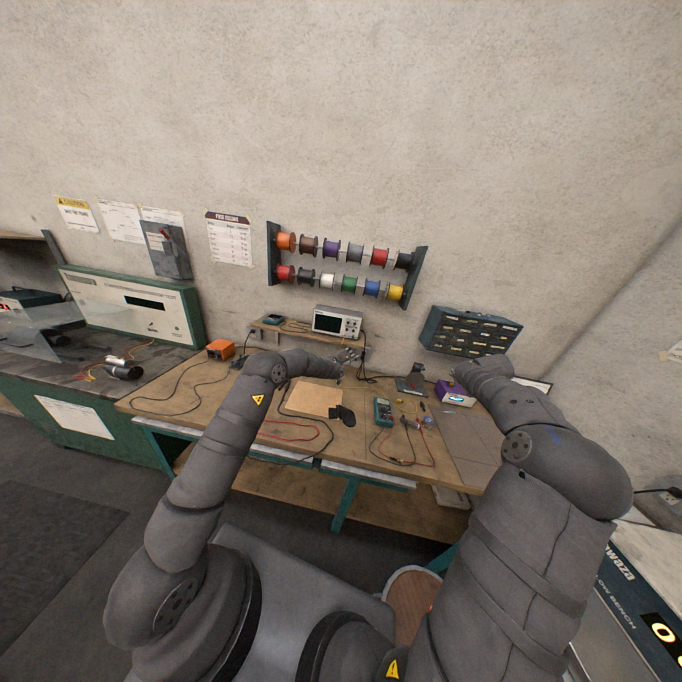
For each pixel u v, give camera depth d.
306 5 0.683
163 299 1.216
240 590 0.332
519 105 0.718
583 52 0.645
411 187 0.875
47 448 1.396
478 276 1.005
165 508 0.273
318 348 1.369
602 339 0.972
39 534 1.023
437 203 0.889
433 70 0.709
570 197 0.814
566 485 0.186
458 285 1.040
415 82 0.729
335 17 0.685
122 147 0.968
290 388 1.077
